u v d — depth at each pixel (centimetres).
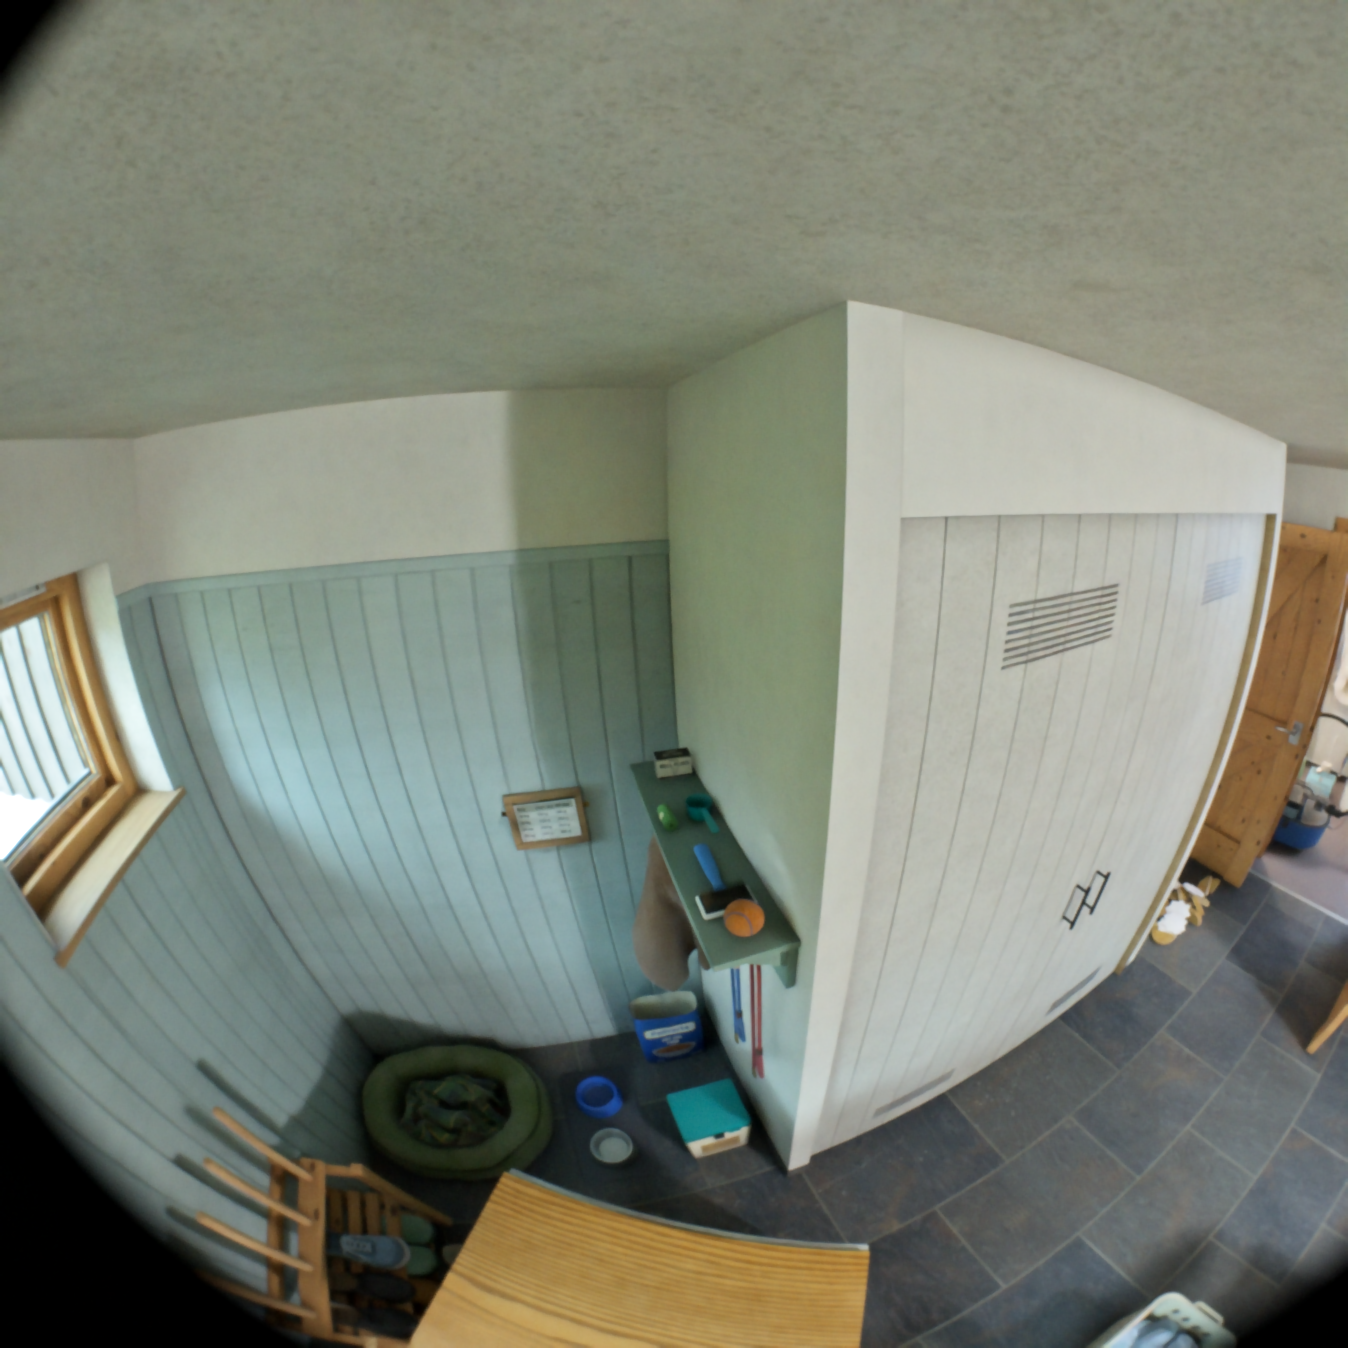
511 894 129.0
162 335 26.2
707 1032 160.8
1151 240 25.6
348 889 107.6
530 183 23.4
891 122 18.9
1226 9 6.2
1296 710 175.5
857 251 36.7
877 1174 96.1
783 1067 88.9
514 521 114.1
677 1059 146.6
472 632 114.5
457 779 118.1
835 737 60.2
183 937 54.2
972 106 16.6
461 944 124.6
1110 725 95.6
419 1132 81.5
